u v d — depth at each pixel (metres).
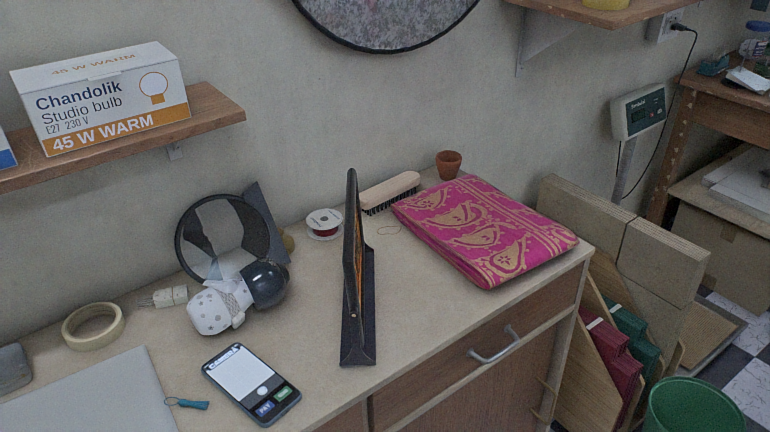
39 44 0.784
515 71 1.426
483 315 0.976
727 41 2.076
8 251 0.884
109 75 0.731
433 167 1.388
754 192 2.002
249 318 0.982
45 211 0.890
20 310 0.938
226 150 1.034
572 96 1.631
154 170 0.968
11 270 0.900
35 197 0.872
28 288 0.930
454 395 1.117
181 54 0.907
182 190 1.017
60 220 0.911
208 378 0.870
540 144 1.644
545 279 1.050
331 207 1.257
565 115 1.654
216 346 0.931
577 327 1.449
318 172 1.189
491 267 1.015
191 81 0.937
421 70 1.233
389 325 0.961
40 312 0.961
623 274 1.528
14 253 0.891
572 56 1.543
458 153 1.327
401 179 1.265
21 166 0.723
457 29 1.242
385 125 1.243
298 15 0.999
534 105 1.540
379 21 1.056
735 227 1.999
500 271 1.010
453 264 1.077
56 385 0.868
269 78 1.020
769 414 1.718
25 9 0.756
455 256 1.062
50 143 0.734
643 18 1.122
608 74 1.693
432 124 1.332
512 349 1.116
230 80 0.977
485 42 1.314
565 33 1.279
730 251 2.046
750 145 2.345
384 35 1.077
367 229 1.186
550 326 1.184
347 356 0.878
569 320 1.236
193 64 0.926
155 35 0.870
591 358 1.450
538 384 1.362
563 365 1.326
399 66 1.191
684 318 1.475
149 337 0.951
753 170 2.123
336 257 1.113
